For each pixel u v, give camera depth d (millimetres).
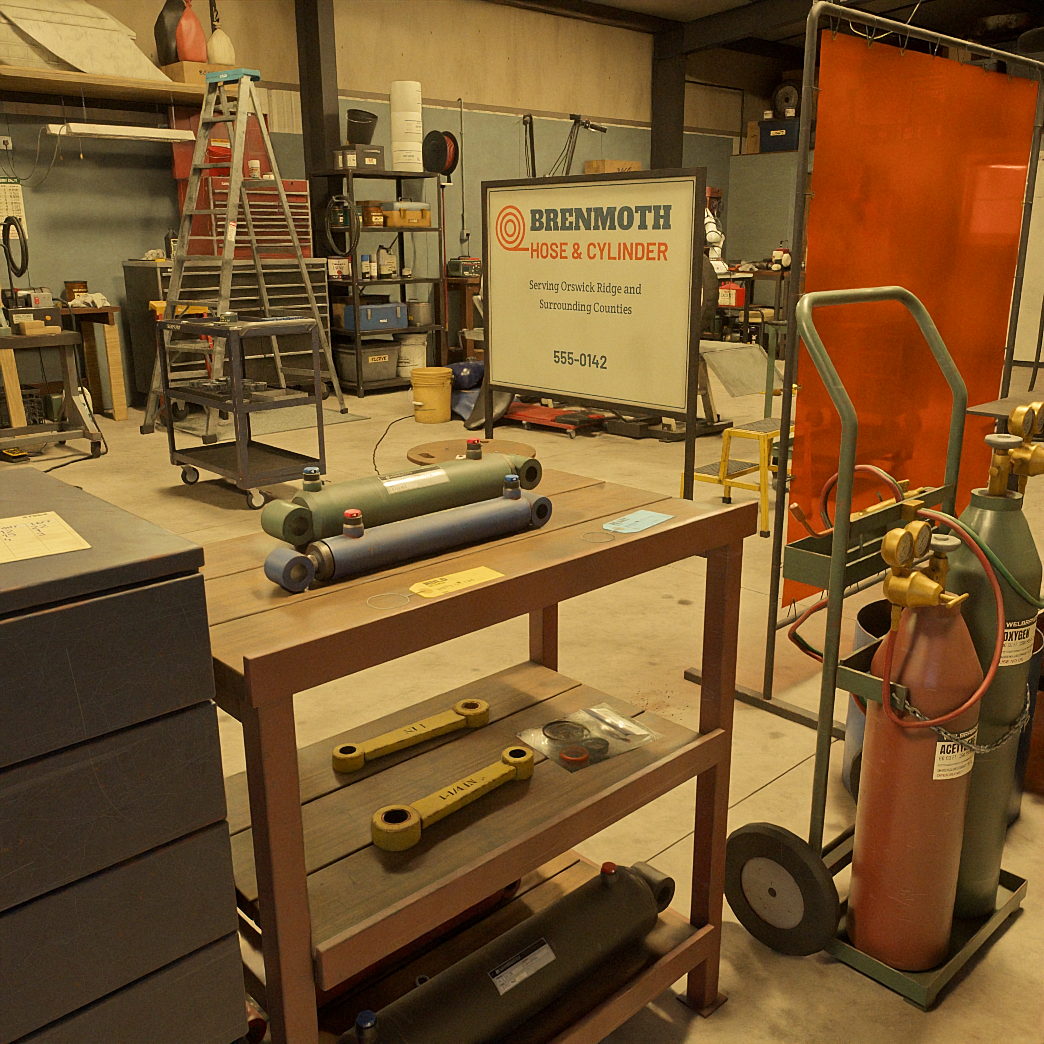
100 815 878
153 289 7136
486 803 1405
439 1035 1342
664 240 3926
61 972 882
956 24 12377
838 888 2045
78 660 838
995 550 1717
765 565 4043
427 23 9246
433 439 6597
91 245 7512
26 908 849
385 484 1413
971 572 1730
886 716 1673
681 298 3920
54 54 6462
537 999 1453
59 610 819
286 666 979
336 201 7890
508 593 1171
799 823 2272
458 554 1328
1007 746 1804
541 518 1445
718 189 11262
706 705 1584
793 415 7384
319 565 1209
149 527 957
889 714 1613
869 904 1769
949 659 1617
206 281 7290
